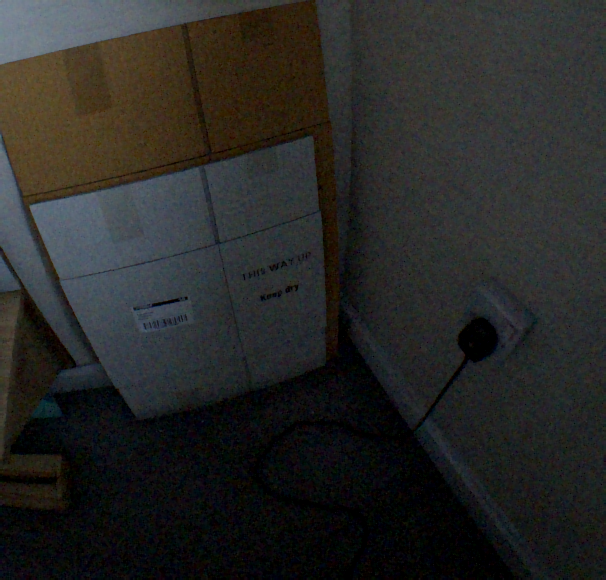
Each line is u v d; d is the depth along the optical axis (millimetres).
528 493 183
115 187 520
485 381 343
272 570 272
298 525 363
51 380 545
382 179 575
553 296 258
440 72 408
